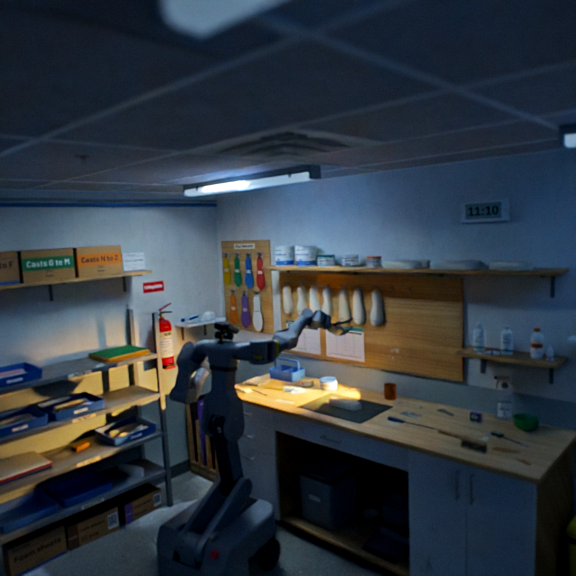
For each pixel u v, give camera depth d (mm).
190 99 1375
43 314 3568
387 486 3652
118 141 1916
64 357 3687
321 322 3358
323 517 3362
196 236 4496
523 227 2859
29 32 874
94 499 3485
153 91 1271
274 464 3486
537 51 1102
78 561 3288
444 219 3173
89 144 1919
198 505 3045
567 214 2699
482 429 2858
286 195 4040
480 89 1405
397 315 3454
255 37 952
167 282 4298
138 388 3965
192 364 3142
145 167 2668
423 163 3078
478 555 2533
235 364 3053
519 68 1223
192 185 3599
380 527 3280
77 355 3757
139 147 2054
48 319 3594
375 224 3516
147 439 3752
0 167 2398
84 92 1254
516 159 2844
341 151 2444
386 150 2477
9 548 3116
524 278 2886
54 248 3606
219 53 1029
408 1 829
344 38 983
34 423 3200
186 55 1034
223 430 2995
